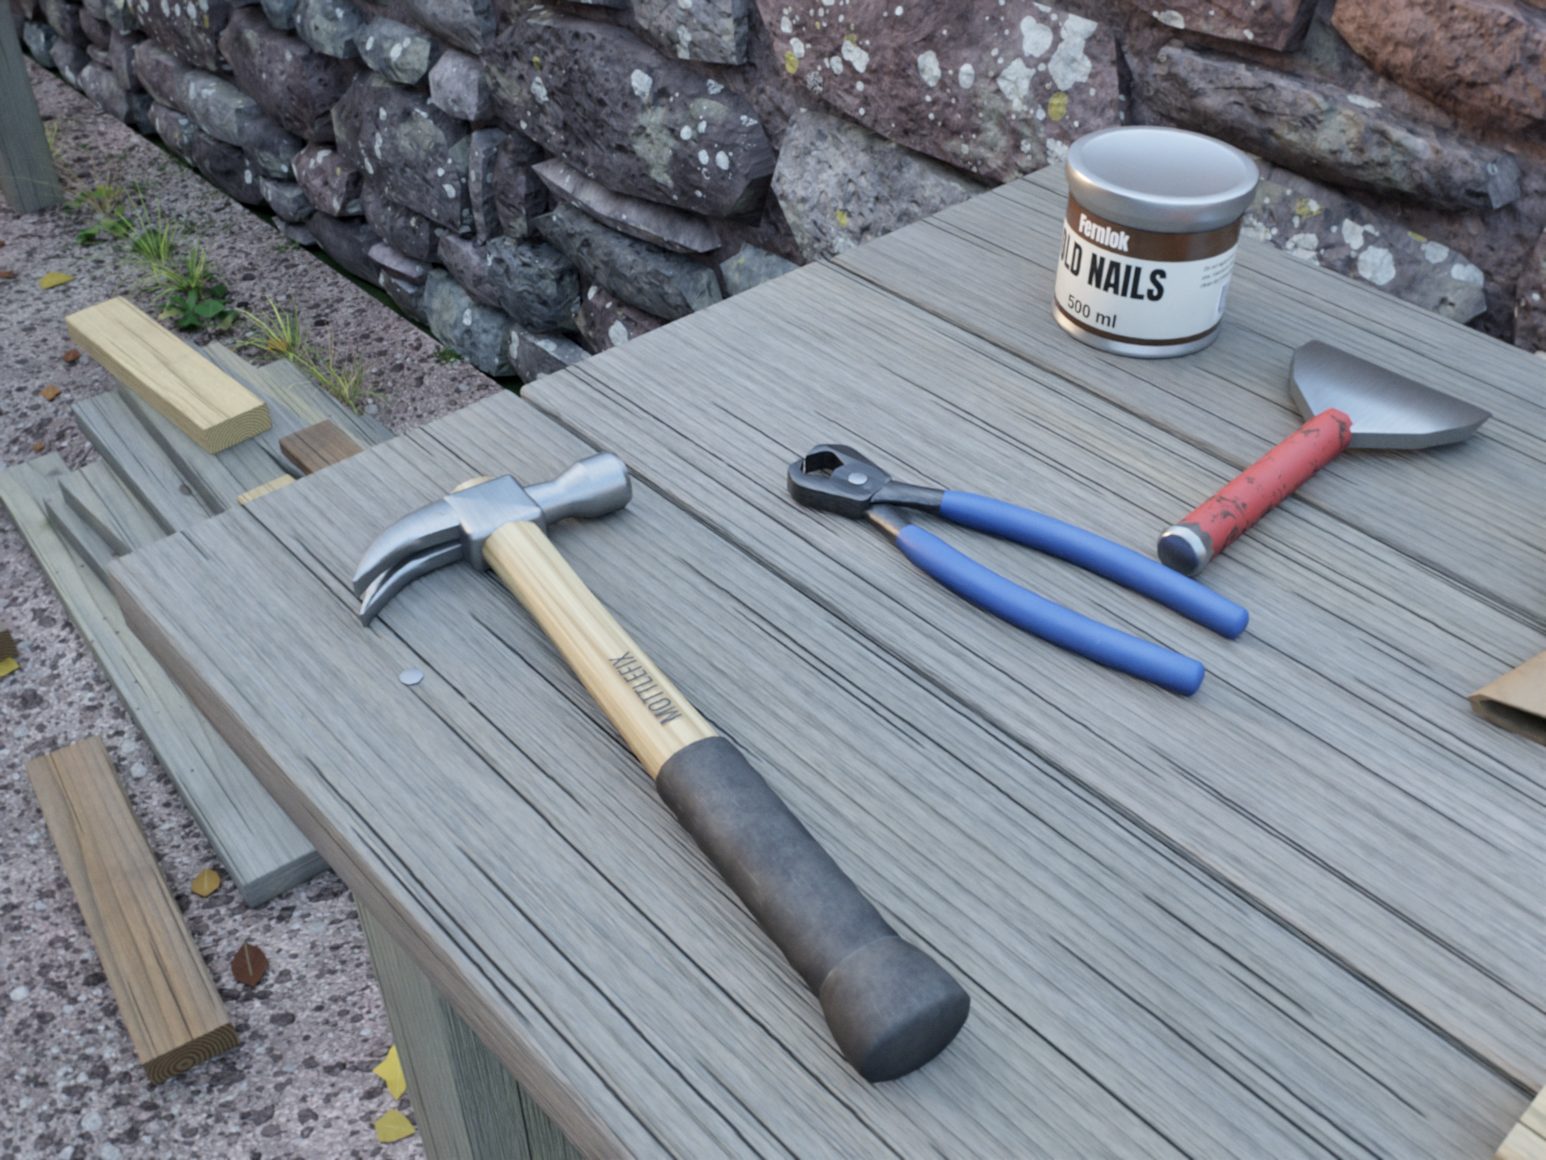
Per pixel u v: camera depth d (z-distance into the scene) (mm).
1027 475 697
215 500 1754
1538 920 495
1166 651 581
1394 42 1084
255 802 1593
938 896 503
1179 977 478
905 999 434
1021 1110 440
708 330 801
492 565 621
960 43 1407
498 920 494
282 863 1528
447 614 616
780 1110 440
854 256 870
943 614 619
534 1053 456
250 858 1532
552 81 1904
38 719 1745
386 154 2324
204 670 588
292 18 2423
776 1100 442
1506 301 1136
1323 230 1202
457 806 533
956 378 765
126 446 1907
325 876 1567
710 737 525
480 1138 720
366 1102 1359
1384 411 710
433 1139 781
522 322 2226
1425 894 504
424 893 502
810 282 844
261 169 2715
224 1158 1312
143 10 2874
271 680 584
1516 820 531
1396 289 1173
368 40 2261
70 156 3034
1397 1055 454
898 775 547
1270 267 866
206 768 1631
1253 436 725
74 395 2308
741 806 498
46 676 1804
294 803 556
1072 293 787
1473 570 644
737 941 488
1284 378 769
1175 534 626
